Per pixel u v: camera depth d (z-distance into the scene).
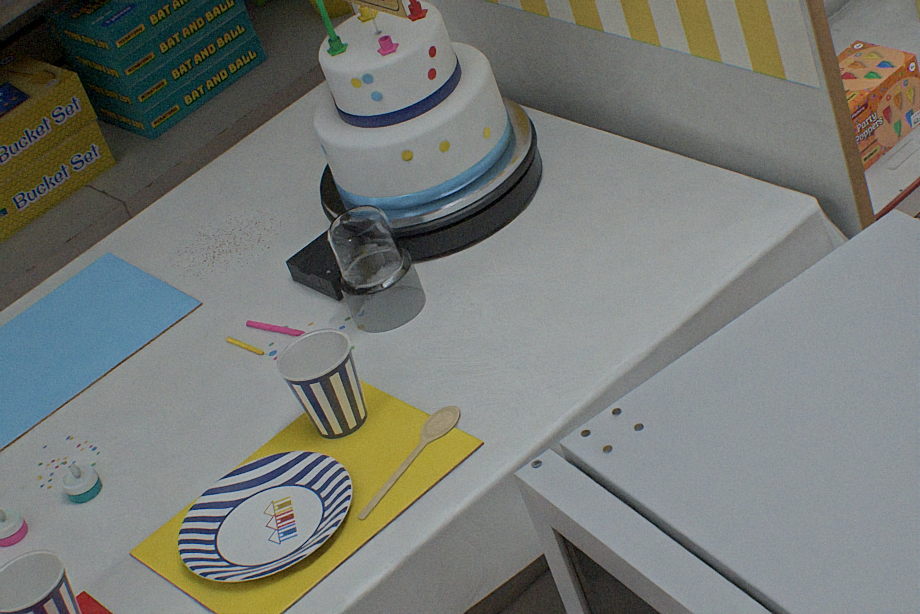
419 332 2.277
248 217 2.586
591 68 2.485
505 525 2.072
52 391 2.404
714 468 1.791
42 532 2.203
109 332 2.467
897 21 2.696
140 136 4.217
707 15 2.254
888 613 1.599
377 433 2.150
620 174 2.401
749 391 1.857
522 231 2.371
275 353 2.331
